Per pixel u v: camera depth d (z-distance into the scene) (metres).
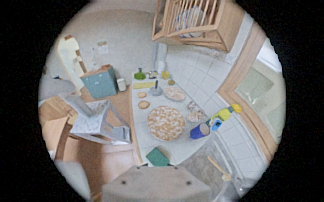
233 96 0.249
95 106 0.359
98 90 1.182
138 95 0.478
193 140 0.293
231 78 0.246
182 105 0.495
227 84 0.285
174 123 0.347
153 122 0.322
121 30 0.698
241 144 0.155
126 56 1.286
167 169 0.063
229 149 0.231
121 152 0.699
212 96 0.384
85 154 0.376
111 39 0.751
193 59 0.455
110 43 0.813
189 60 0.501
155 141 0.270
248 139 0.120
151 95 0.520
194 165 0.191
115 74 1.507
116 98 1.535
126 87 1.992
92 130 0.231
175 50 0.633
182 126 0.325
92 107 0.343
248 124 0.155
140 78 0.675
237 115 0.214
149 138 0.276
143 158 0.200
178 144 0.272
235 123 0.223
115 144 0.674
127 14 0.431
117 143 0.693
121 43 0.956
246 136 0.138
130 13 0.435
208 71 0.365
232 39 0.102
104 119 0.341
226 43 0.124
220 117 0.271
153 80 0.739
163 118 0.361
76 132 0.160
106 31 0.535
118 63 1.320
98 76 0.955
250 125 0.141
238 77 0.192
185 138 0.300
